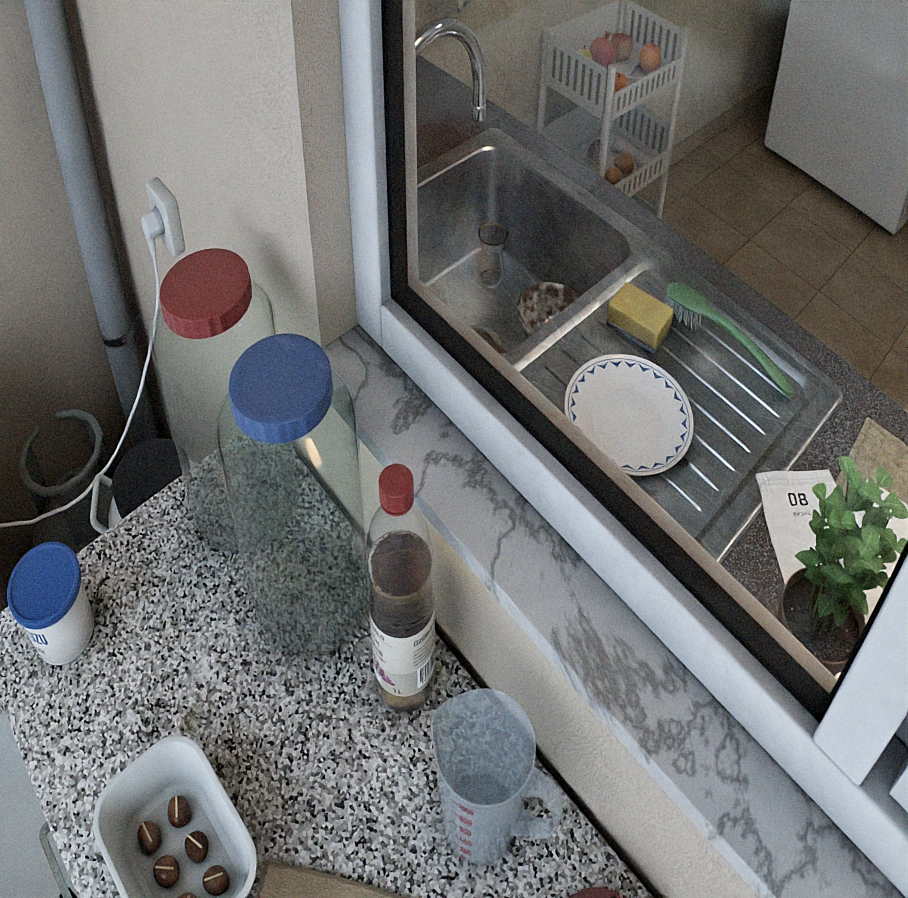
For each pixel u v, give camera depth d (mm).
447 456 906
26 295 1592
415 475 890
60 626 938
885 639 542
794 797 673
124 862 817
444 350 921
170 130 1168
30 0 1263
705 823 666
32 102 1425
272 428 806
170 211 1258
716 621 716
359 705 964
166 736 930
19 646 990
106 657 988
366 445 935
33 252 1564
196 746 866
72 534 1609
